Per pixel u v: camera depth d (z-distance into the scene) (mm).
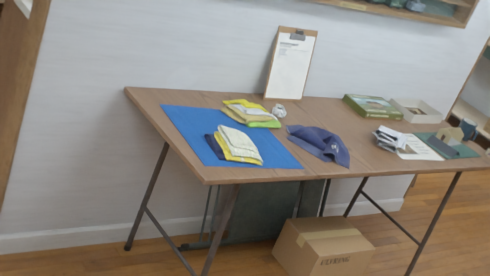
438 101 3788
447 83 3739
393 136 2943
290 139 2606
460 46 3611
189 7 2488
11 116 2394
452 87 3790
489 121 5631
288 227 3196
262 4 2677
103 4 2283
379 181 3906
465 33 3570
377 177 3869
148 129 2704
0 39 2661
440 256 3880
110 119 2569
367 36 3140
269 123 2624
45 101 2364
